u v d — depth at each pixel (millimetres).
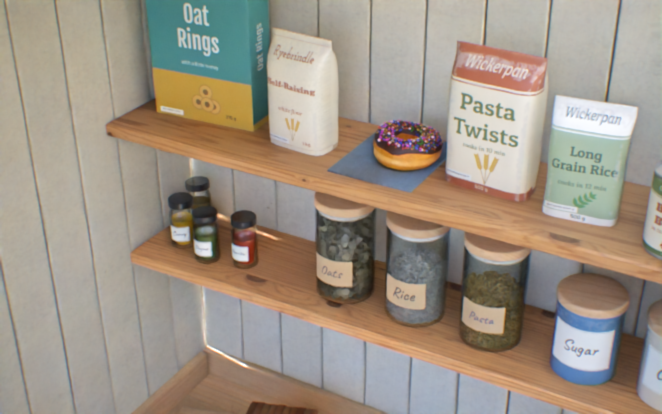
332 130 1488
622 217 1310
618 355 1409
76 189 1578
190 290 1948
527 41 1392
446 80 1487
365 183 1402
